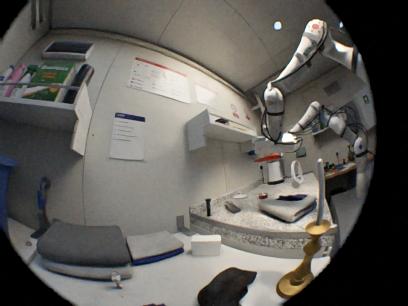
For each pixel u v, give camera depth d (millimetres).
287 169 1294
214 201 589
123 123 487
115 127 462
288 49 637
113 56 568
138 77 612
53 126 282
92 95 443
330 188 501
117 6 407
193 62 966
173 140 601
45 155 256
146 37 730
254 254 159
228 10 479
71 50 379
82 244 124
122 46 631
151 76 667
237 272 90
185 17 580
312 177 450
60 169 284
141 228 369
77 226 191
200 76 986
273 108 293
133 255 187
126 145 464
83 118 310
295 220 173
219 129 595
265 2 298
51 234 91
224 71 1130
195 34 729
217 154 746
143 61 677
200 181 603
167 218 442
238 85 1341
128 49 650
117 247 162
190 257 220
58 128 304
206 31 694
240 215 395
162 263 193
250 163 971
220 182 680
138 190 429
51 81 229
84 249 110
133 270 146
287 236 125
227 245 271
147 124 553
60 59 359
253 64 967
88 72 337
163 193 479
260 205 374
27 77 162
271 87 305
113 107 486
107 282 74
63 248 77
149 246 243
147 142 524
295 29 381
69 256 71
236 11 473
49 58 308
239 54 884
